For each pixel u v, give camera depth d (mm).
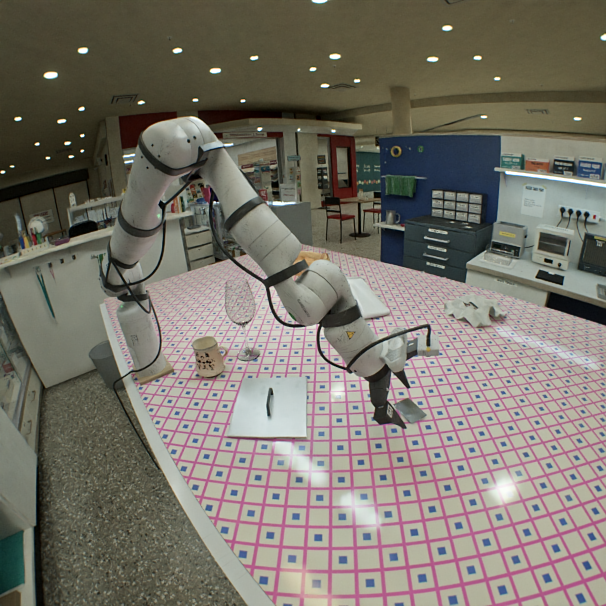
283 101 6962
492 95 5067
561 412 496
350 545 346
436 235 1691
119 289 622
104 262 585
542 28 2114
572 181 1217
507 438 477
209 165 418
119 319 678
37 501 979
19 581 572
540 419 496
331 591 282
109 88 3751
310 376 747
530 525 306
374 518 384
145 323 708
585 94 3565
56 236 9800
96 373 2090
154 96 4827
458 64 3800
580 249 1296
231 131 7370
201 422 608
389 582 284
